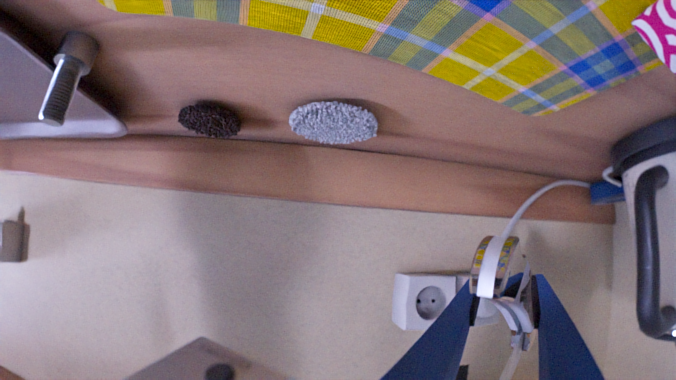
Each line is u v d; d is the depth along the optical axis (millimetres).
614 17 92
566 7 100
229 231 341
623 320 338
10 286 283
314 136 299
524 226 381
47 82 188
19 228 294
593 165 310
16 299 281
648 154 185
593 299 372
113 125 277
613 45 110
